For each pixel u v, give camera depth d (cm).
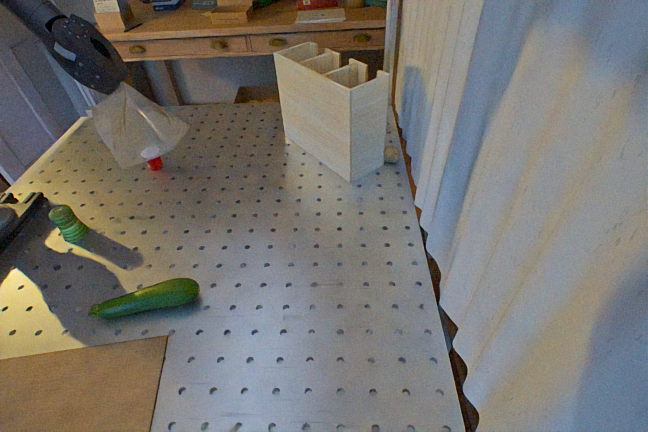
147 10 200.6
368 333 64.7
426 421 53.0
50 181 101.9
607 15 24.4
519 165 39.0
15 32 204.1
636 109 22.0
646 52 22.8
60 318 69.0
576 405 27.7
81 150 112.3
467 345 56.3
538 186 33.8
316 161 101.3
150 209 90.4
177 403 56.7
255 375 59.2
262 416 54.7
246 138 112.1
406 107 100.3
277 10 186.5
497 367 44.8
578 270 29.2
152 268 76.6
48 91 227.7
